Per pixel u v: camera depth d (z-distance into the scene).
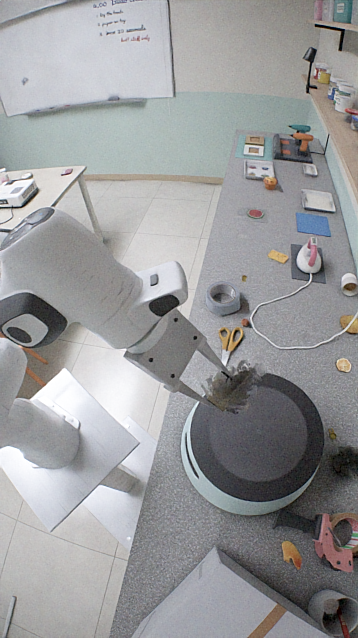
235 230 1.239
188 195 3.002
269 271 1.095
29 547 1.285
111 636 0.484
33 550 1.277
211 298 0.974
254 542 0.610
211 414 0.664
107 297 0.311
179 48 2.013
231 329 0.957
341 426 0.757
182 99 2.416
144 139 2.830
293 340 0.923
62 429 0.702
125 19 1.814
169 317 0.392
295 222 1.263
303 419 0.642
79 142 2.947
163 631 0.333
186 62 2.114
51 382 0.871
